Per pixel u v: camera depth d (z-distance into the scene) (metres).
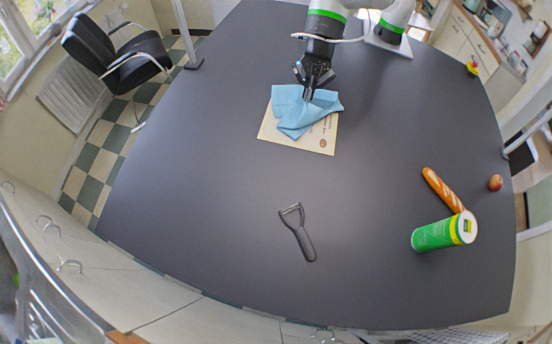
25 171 0.897
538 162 1.372
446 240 0.327
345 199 0.509
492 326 0.511
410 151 0.568
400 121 0.616
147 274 0.883
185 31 0.589
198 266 0.439
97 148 1.458
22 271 0.258
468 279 0.380
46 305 0.242
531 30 0.485
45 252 0.393
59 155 1.242
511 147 0.507
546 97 0.525
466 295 0.358
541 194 0.885
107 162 1.401
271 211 0.498
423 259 0.428
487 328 0.514
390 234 0.465
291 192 0.518
